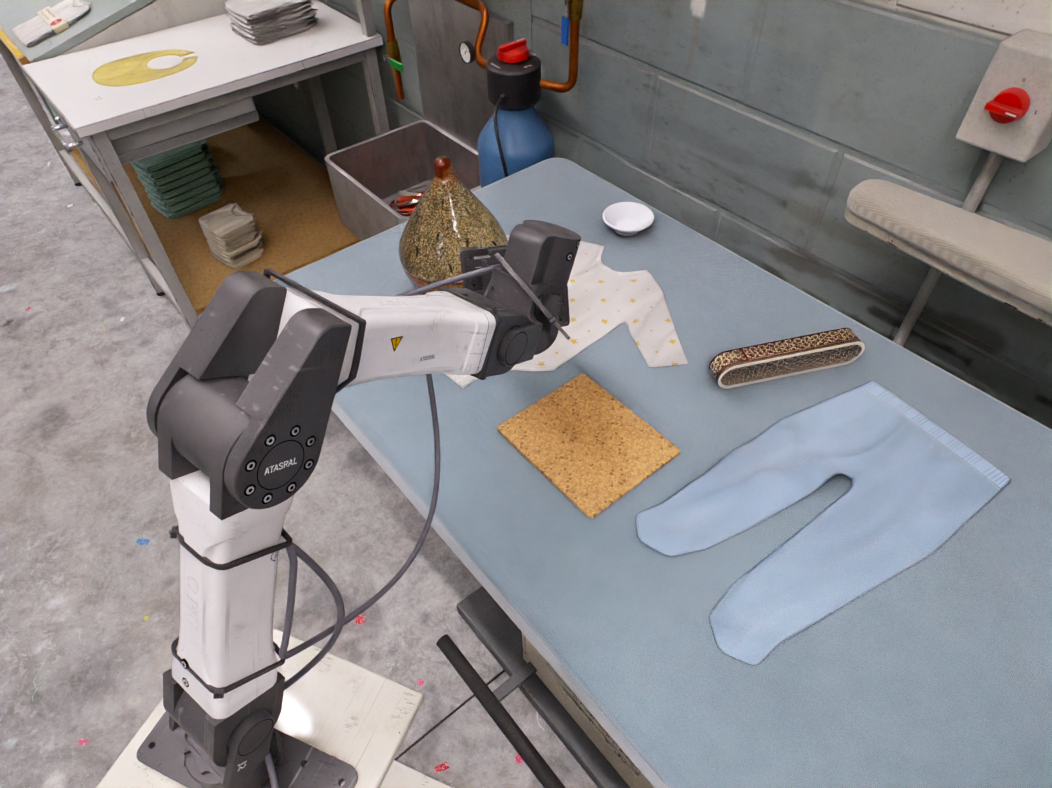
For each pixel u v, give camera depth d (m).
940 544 0.760
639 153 1.447
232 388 0.424
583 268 1.105
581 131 1.555
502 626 1.571
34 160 3.184
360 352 0.431
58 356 2.301
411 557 0.664
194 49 1.950
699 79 1.242
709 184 1.341
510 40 1.574
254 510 0.437
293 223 2.475
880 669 0.673
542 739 1.466
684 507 0.798
